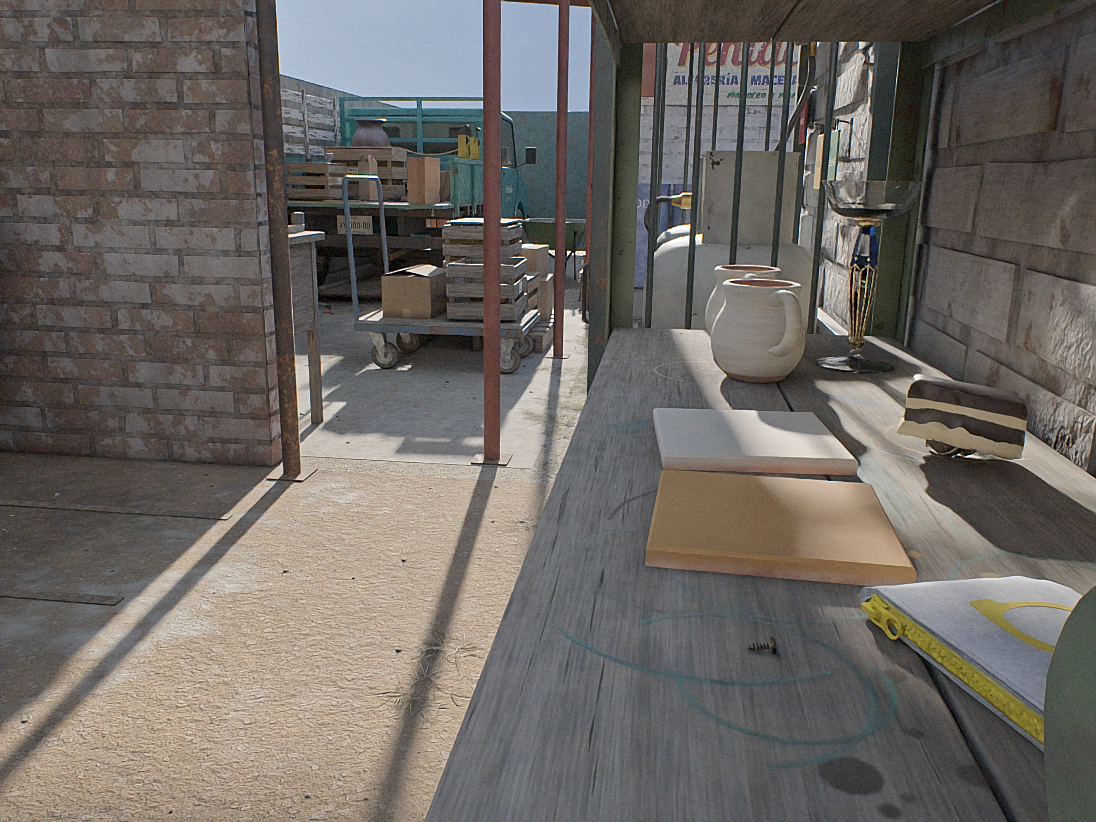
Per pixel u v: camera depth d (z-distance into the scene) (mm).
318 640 1978
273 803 1461
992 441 595
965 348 947
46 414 3220
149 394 3145
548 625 395
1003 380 833
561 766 300
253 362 3069
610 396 818
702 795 287
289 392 2981
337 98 9541
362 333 5899
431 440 3505
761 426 682
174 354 3098
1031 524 521
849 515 501
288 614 2094
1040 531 511
